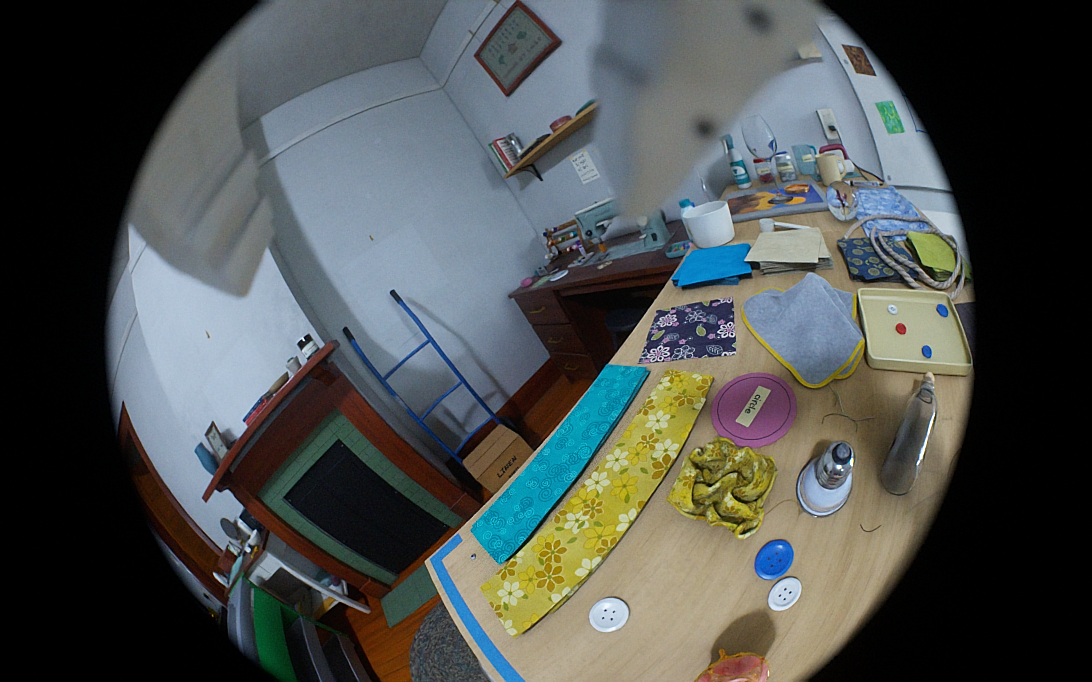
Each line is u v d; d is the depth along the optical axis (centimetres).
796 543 7.6
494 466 122.6
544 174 149.6
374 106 112.2
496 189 171.4
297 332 83.0
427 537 114.4
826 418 12.1
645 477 18.8
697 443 19.3
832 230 25.7
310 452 83.0
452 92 137.7
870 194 21.0
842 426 10.5
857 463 7.6
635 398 28.1
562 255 181.5
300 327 83.9
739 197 61.0
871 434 7.7
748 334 24.9
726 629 5.9
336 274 116.3
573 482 23.1
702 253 43.7
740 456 14.5
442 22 87.6
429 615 72.7
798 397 15.5
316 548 72.4
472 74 117.9
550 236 176.1
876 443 6.9
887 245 12.7
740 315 28.0
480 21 80.2
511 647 10.3
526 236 186.8
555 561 15.9
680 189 102.9
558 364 177.3
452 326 157.6
